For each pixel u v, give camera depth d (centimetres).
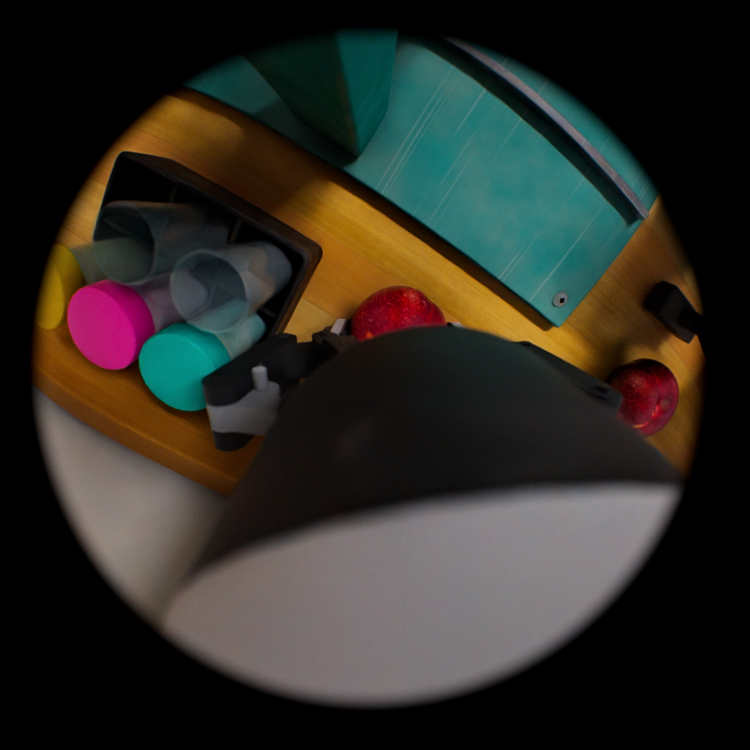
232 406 9.1
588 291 18.0
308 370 13.9
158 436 15.2
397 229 17.5
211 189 14.0
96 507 12.3
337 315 19.9
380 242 17.8
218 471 15.8
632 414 18.0
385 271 18.6
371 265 18.4
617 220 16.0
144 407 16.0
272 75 8.1
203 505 15.9
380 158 15.1
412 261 18.3
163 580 11.8
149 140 15.0
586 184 15.2
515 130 14.2
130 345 10.5
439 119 14.2
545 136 14.2
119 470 14.5
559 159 14.7
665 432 24.2
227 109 14.5
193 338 10.6
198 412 18.1
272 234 13.6
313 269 17.1
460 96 13.6
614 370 19.9
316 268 18.6
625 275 18.2
